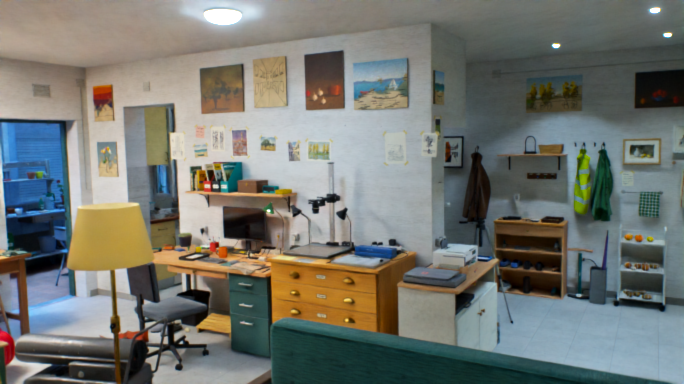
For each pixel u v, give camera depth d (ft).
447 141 22.920
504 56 20.715
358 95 15.622
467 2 12.395
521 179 21.619
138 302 14.620
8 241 25.457
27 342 12.678
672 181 19.112
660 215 19.375
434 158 14.947
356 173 15.928
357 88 15.619
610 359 14.767
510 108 21.604
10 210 25.705
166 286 23.034
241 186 17.214
